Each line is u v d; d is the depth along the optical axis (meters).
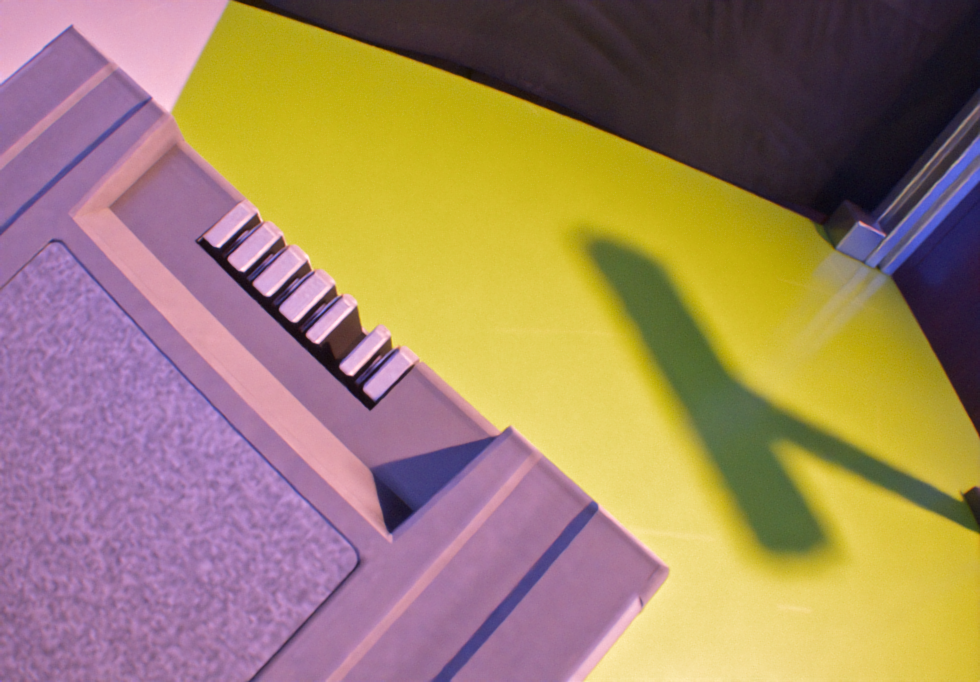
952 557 0.462
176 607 0.073
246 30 0.530
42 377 0.079
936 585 0.437
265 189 0.424
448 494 0.078
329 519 0.077
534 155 0.570
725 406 0.464
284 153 0.452
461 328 0.414
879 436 0.518
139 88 0.091
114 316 0.081
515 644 0.074
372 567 0.076
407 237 0.446
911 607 0.414
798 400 0.503
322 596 0.075
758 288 0.581
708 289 0.547
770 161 0.680
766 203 0.698
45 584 0.073
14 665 0.070
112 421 0.078
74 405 0.078
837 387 0.536
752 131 0.655
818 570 0.403
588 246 0.518
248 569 0.075
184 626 0.073
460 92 0.591
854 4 0.569
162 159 0.093
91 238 0.084
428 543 0.077
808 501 0.438
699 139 0.658
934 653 0.396
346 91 0.526
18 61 0.411
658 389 0.448
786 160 0.681
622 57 0.615
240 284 0.098
